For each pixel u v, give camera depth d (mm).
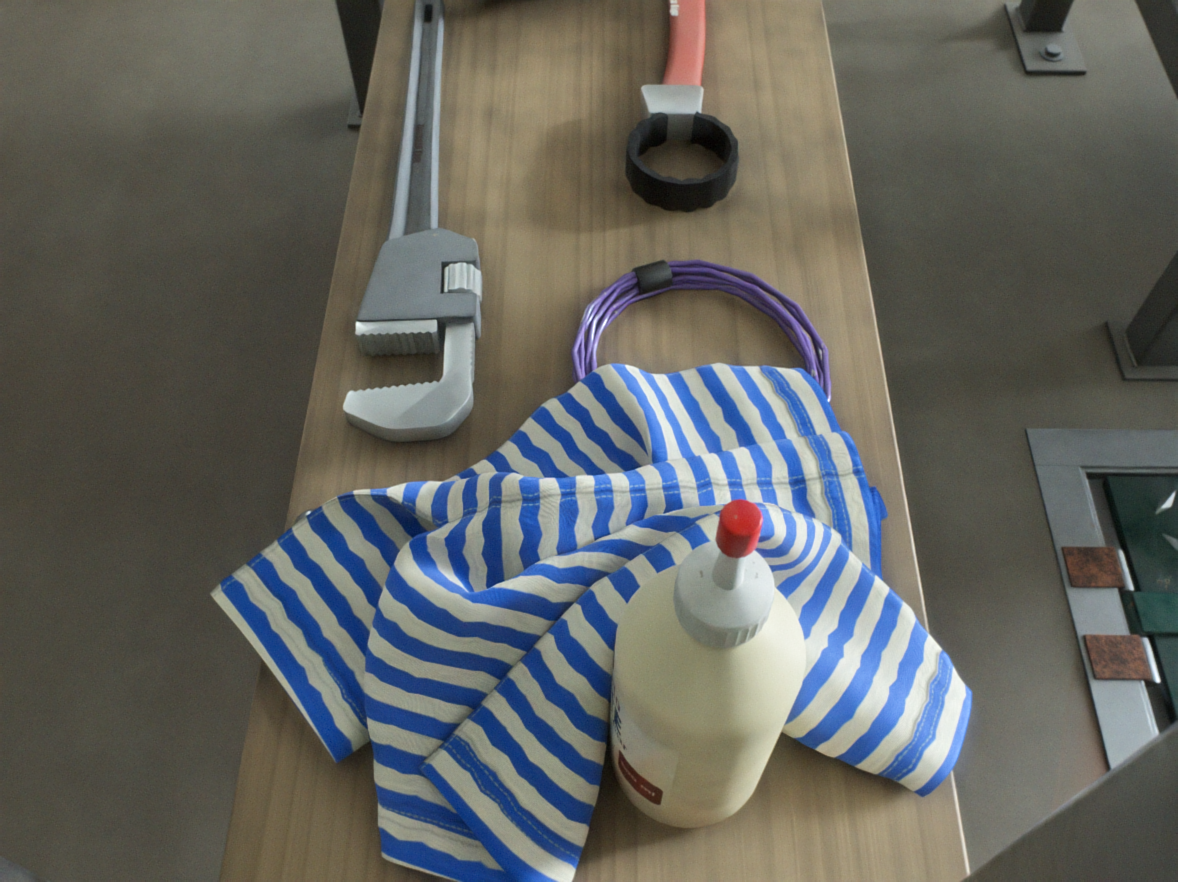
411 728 469
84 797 689
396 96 732
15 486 815
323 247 949
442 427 565
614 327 623
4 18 1123
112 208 974
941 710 491
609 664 445
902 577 536
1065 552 782
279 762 485
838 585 519
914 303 915
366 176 690
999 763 703
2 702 723
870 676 488
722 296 636
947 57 1092
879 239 955
